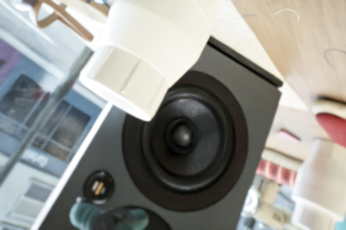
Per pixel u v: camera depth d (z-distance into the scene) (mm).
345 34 248
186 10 205
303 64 320
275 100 356
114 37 200
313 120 436
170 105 327
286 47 309
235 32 334
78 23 426
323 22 249
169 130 332
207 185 300
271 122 344
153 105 197
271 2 262
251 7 282
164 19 197
